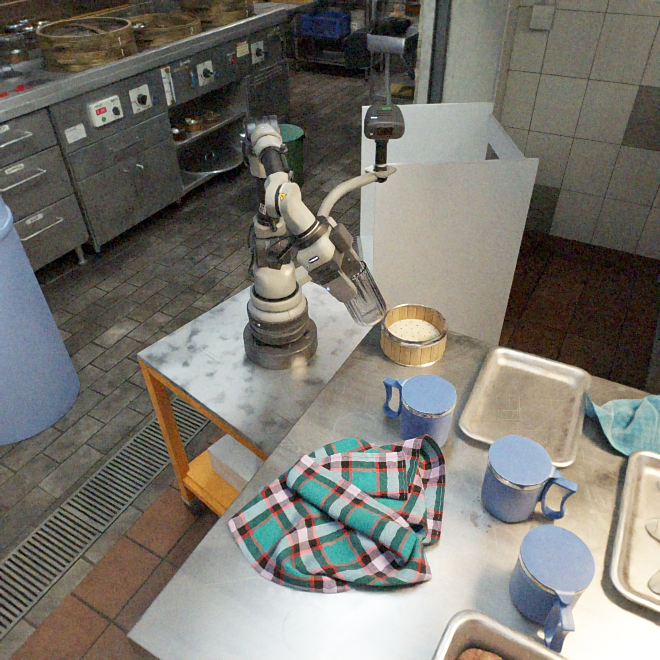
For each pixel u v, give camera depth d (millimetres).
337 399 1035
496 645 665
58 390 2078
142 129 2932
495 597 750
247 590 764
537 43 2440
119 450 2001
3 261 1741
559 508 852
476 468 911
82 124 2626
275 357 1286
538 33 2417
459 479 895
